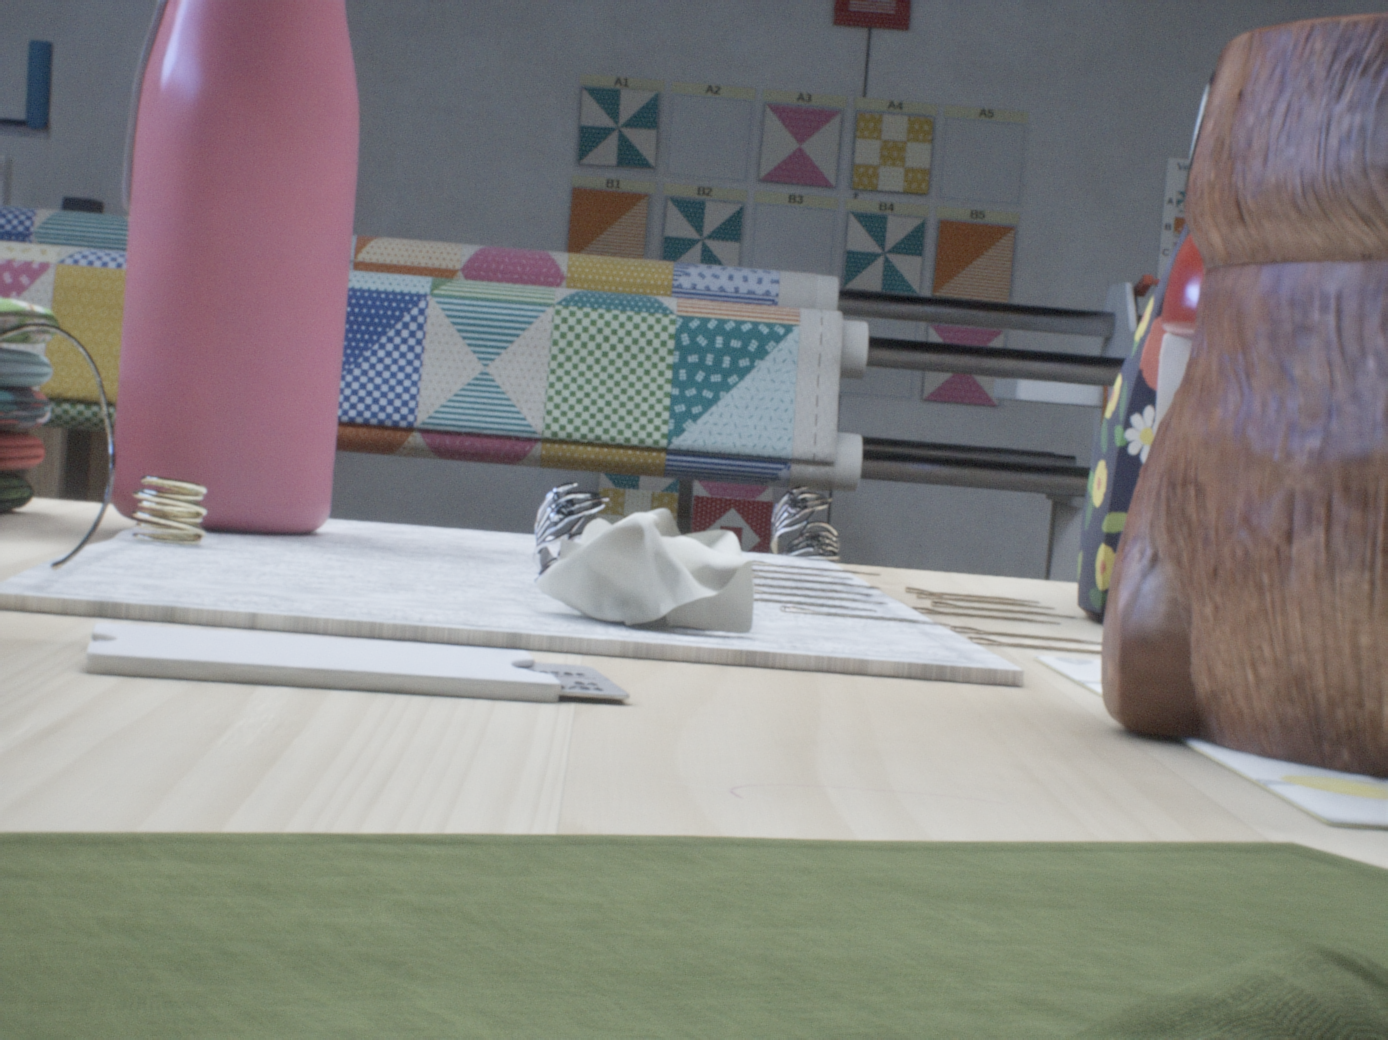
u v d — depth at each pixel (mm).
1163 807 491
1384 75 545
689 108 5985
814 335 3303
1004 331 6019
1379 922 384
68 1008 271
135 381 942
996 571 6048
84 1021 266
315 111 937
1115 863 416
